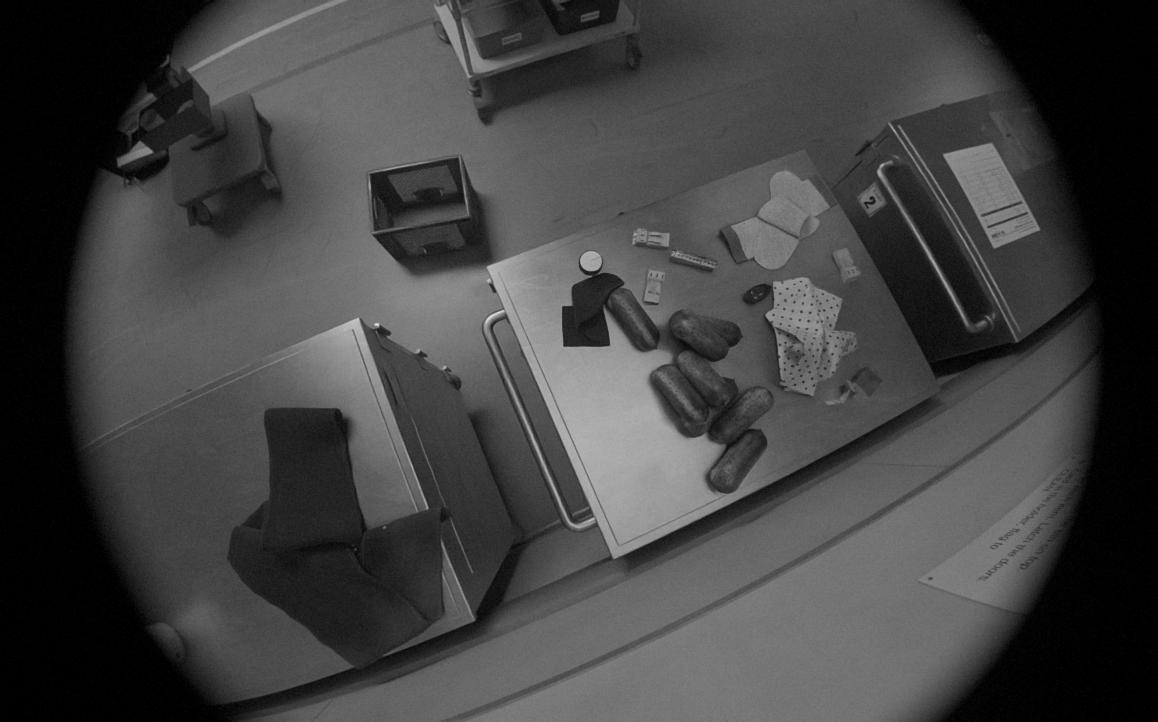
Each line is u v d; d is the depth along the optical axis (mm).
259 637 771
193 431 845
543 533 1740
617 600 788
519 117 2153
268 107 2130
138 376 1828
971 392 975
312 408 837
